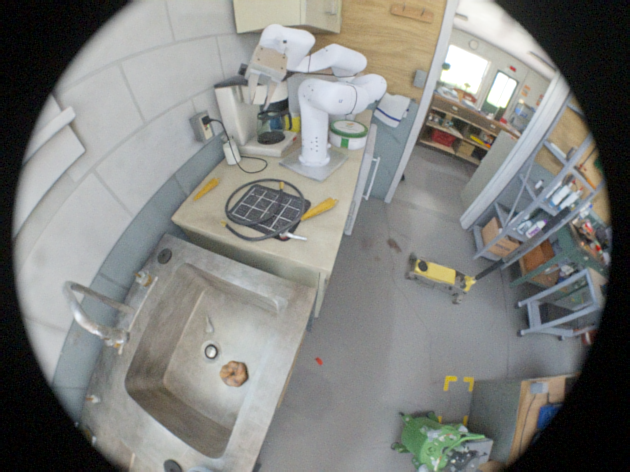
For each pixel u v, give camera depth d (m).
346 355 1.102
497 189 1.176
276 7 0.359
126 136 0.318
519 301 1.196
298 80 0.747
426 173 2.199
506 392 0.574
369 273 1.430
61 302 0.208
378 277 1.410
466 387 0.878
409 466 0.610
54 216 0.184
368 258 1.502
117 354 0.320
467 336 1.099
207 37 0.377
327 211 0.582
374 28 0.678
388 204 1.840
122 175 0.349
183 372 0.461
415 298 1.306
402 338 1.146
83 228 0.267
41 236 0.155
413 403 0.881
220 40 0.429
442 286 1.269
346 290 1.356
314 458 0.705
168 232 0.583
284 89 0.560
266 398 0.321
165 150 0.465
